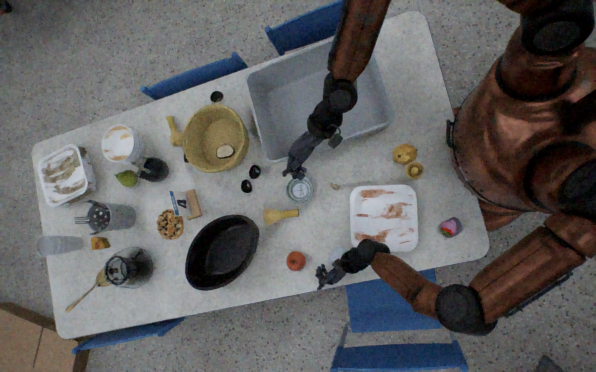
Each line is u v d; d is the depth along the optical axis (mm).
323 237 1230
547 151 796
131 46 2236
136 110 1441
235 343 1962
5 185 2419
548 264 666
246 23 2054
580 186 645
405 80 1193
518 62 755
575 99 794
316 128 780
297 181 1253
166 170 1357
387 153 1194
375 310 1430
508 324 1651
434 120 1164
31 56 2428
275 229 1273
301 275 1241
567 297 1600
